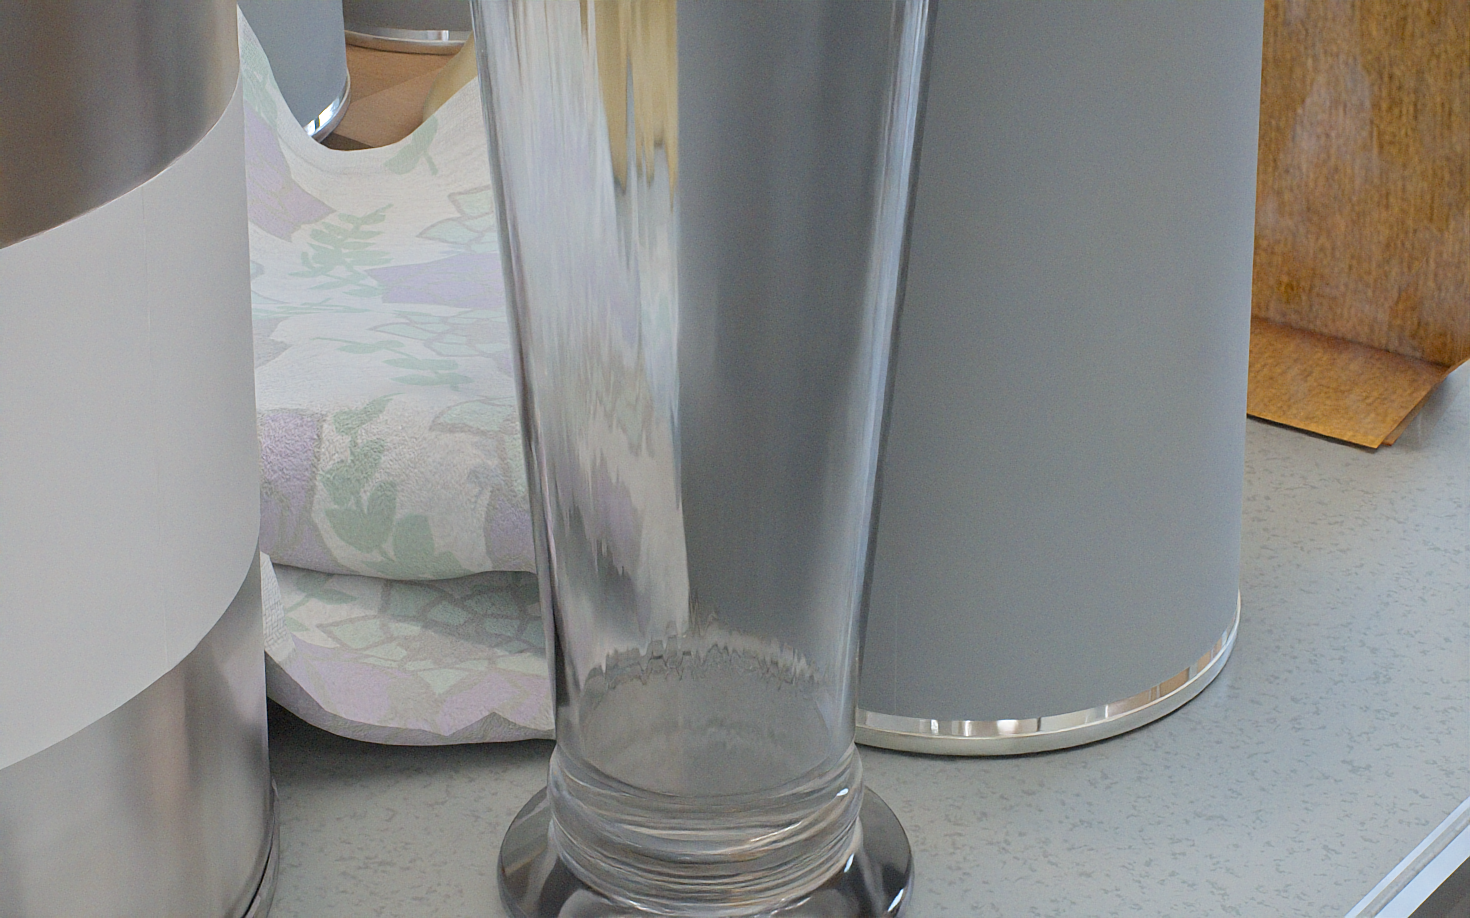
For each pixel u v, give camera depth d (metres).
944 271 0.551
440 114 0.798
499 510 0.587
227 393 0.499
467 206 0.777
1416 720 0.587
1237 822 0.557
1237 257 0.580
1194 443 0.577
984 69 0.541
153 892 0.492
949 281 0.551
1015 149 0.545
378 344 0.657
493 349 0.668
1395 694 0.595
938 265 0.551
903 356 0.556
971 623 0.568
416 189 0.787
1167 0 0.547
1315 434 0.689
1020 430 0.559
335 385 0.630
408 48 0.879
